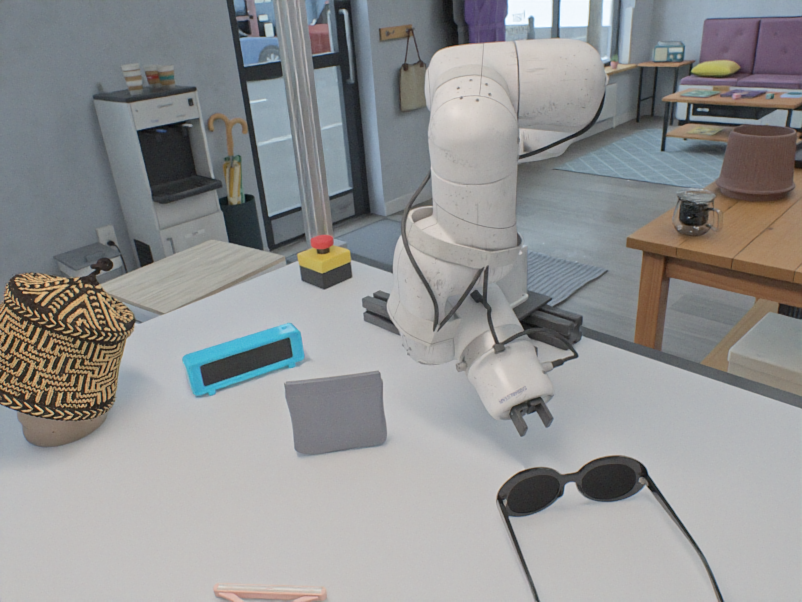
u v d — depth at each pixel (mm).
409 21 4042
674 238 1546
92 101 2811
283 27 1093
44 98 2672
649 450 686
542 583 545
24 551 621
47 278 788
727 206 1723
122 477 711
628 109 6486
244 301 1110
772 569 539
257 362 871
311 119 1159
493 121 532
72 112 2764
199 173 2965
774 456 663
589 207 4168
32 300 711
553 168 5072
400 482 671
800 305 1397
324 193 1217
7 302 721
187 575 581
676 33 6258
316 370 886
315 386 683
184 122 2879
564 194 4458
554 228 3865
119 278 1892
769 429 702
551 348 892
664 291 1620
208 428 783
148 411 826
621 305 2903
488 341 653
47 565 603
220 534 623
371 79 3958
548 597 532
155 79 2778
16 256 2746
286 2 1058
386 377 857
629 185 4536
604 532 590
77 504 677
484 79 556
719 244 1492
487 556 575
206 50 3129
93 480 710
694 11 6077
